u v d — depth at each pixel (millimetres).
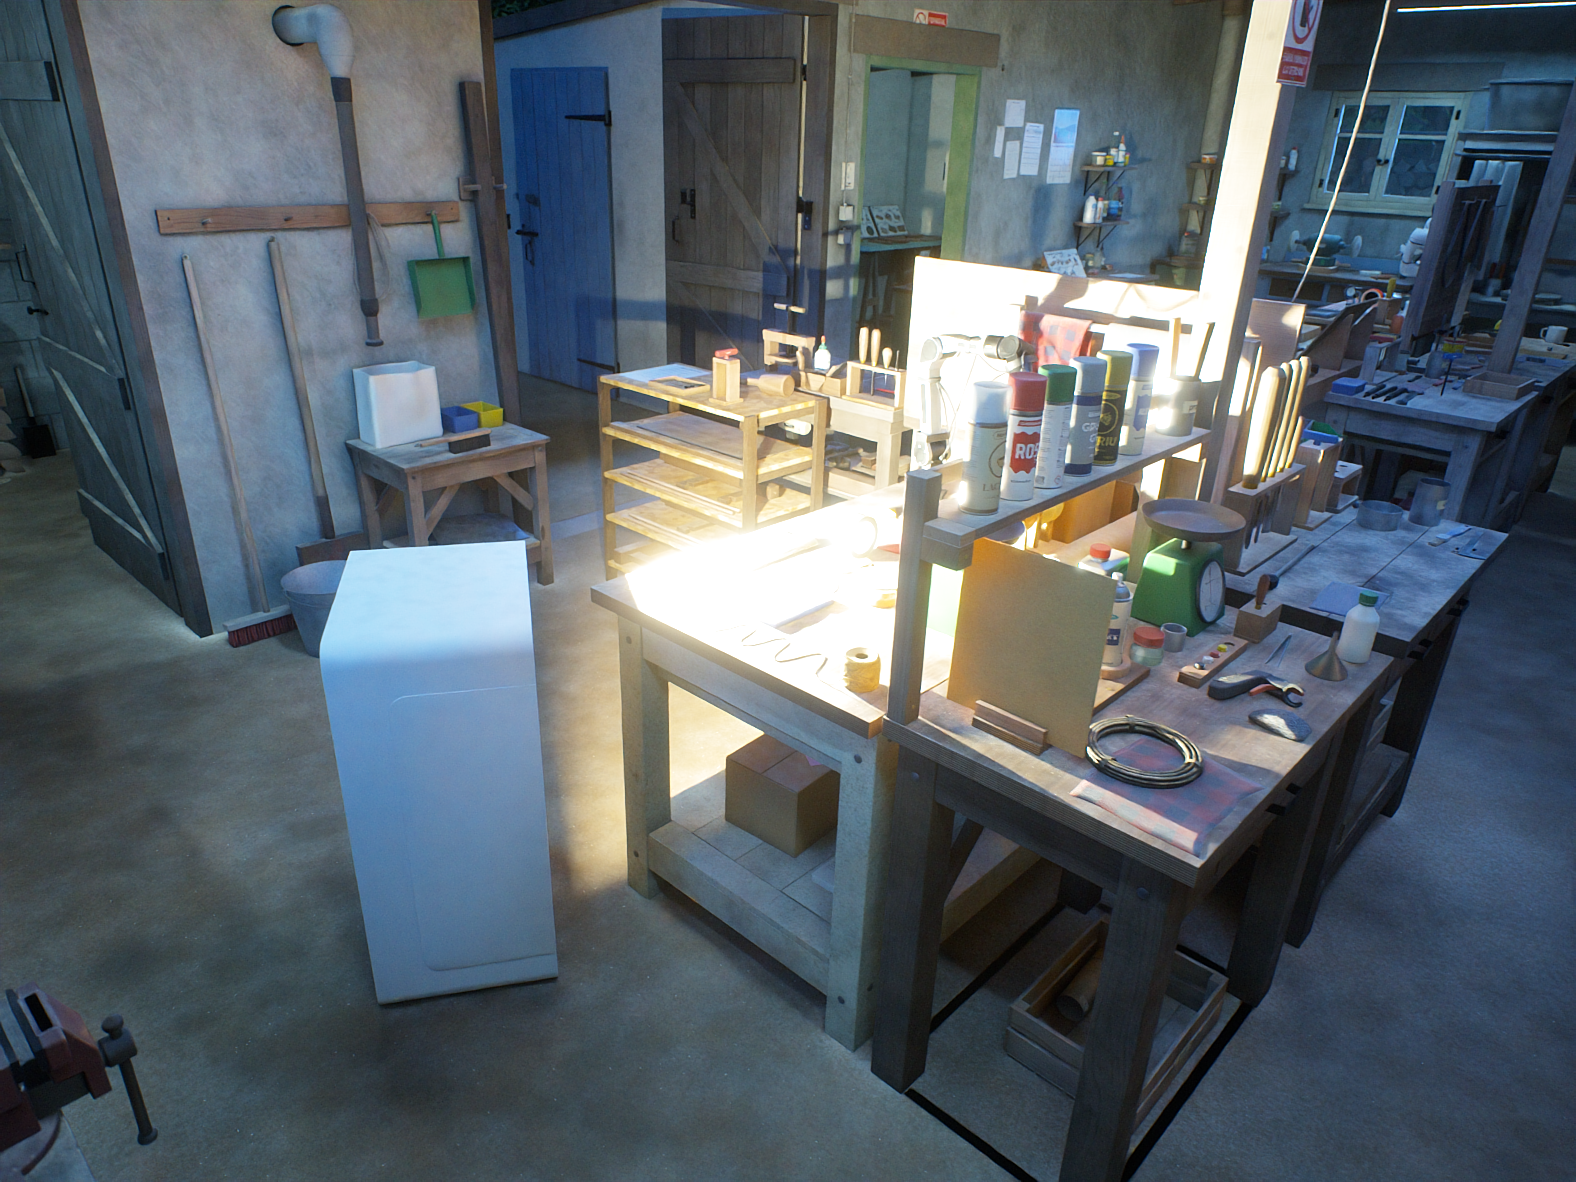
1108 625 1546
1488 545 2616
